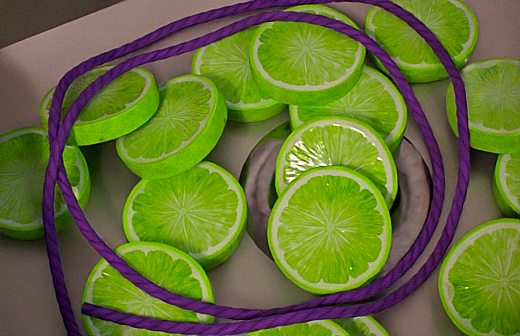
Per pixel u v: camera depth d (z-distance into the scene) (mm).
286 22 494
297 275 433
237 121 490
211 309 416
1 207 457
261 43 488
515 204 448
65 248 457
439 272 444
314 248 435
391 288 441
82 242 458
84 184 462
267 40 489
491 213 459
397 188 451
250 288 443
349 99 482
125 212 453
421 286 441
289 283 444
